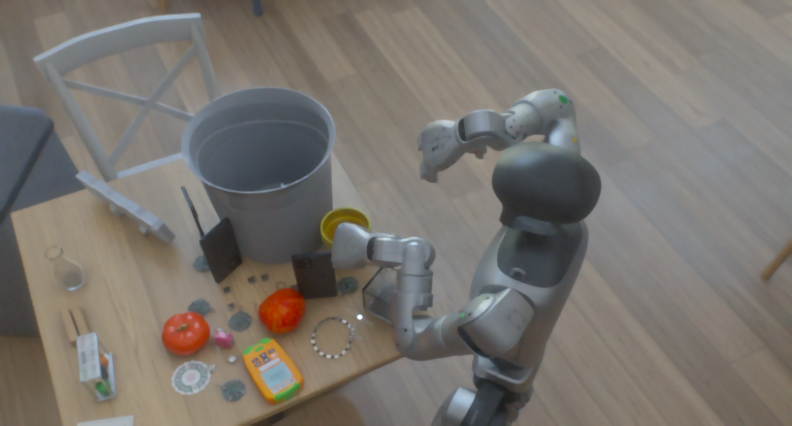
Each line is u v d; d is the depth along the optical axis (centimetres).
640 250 247.6
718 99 290.4
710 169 268.6
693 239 249.9
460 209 259.6
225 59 310.5
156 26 190.4
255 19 326.4
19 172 190.0
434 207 260.3
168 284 155.7
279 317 142.9
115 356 145.8
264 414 138.3
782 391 216.8
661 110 287.4
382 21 324.2
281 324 143.2
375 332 147.7
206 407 138.9
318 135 152.8
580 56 307.6
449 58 308.6
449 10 328.0
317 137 153.7
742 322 230.6
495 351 107.3
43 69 183.0
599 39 313.8
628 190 263.4
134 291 154.8
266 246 152.0
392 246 124.8
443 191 264.7
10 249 190.5
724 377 219.6
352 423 165.8
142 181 173.3
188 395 140.5
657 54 307.2
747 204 258.6
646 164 270.7
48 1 335.7
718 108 287.4
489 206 260.1
